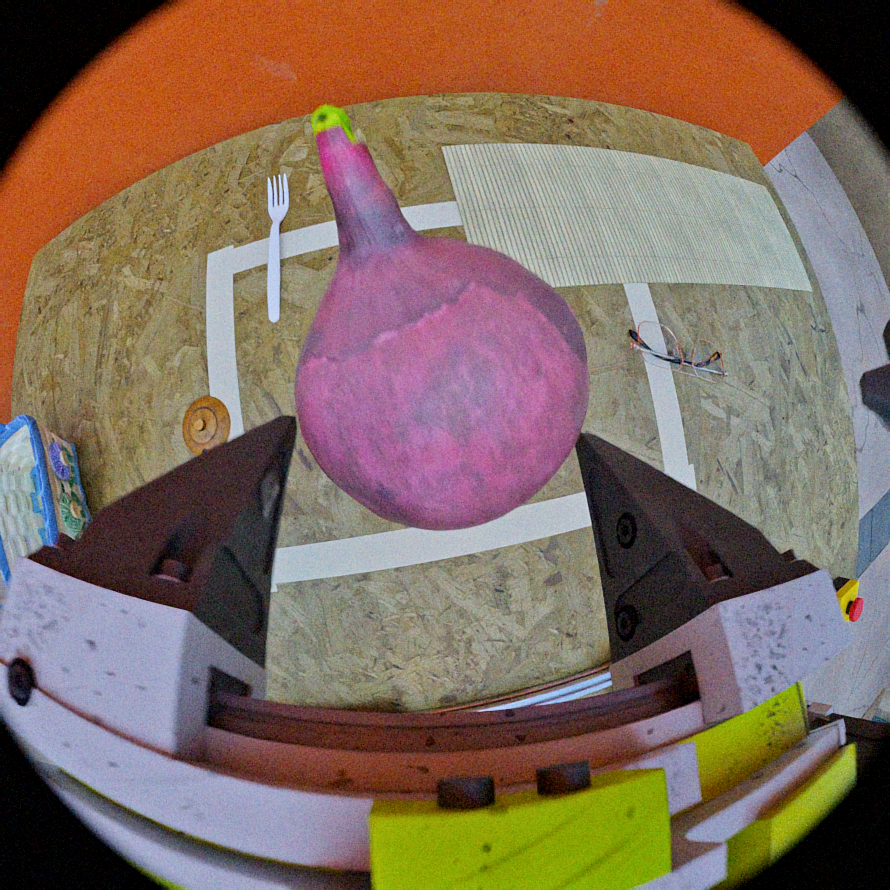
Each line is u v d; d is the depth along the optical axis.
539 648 0.364
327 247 0.369
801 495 0.401
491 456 0.070
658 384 0.387
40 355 0.330
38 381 0.328
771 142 0.475
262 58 0.272
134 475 0.340
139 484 0.340
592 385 0.381
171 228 0.355
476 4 0.254
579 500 0.374
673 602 0.062
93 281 0.343
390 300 0.069
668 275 0.394
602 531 0.094
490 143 0.390
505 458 0.071
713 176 0.417
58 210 0.311
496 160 0.386
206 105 0.311
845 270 1.542
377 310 0.069
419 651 0.356
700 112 0.447
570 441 0.080
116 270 0.347
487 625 0.362
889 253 1.455
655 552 0.070
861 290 1.556
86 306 0.341
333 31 0.266
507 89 0.437
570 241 0.386
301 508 0.355
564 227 0.386
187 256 0.356
